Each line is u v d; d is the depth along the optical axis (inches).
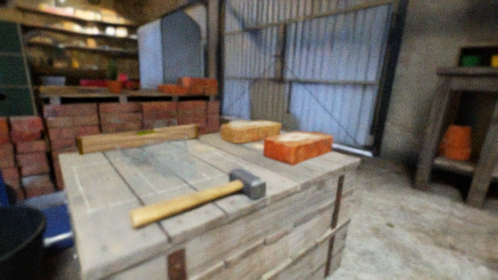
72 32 210.28
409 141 82.81
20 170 51.65
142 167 25.15
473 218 50.98
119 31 226.09
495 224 49.05
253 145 34.15
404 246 41.06
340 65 100.69
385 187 64.68
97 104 57.40
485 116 67.62
